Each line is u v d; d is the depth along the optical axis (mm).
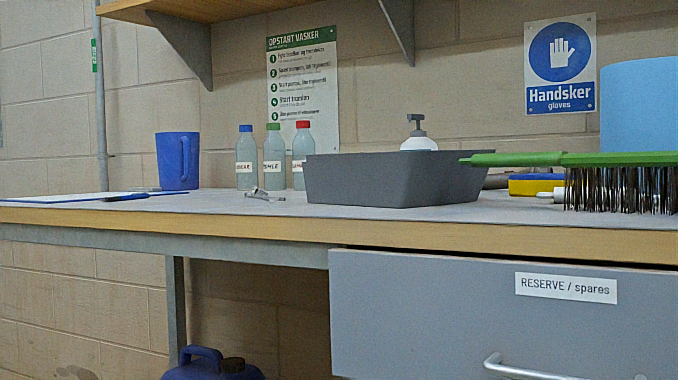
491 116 1203
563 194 777
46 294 2116
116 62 1834
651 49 1042
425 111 1282
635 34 1054
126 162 1835
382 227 667
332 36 1395
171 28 1497
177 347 1654
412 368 651
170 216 856
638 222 560
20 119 2144
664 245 516
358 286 683
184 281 1723
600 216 622
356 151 1382
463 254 983
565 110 1122
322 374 1471
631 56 1059
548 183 897
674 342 511
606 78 925
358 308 684
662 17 1030
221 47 1593
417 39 1282
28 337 2196
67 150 1999
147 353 1831
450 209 754
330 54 1401
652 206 617
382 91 1336
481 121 1215
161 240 887
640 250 526
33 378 2193
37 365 2174
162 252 888
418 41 1281
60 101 2005
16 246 2206
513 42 1171
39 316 2148
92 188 1935
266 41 1503
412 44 1276
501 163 730
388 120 1332
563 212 675
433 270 630
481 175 852
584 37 1096
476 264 604
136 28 1775
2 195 2240
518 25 1164
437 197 812
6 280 2258
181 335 1666
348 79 1383
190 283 1710
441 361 631
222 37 1589
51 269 2090
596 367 547
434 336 634
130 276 1855
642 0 1045
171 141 1491
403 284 651
